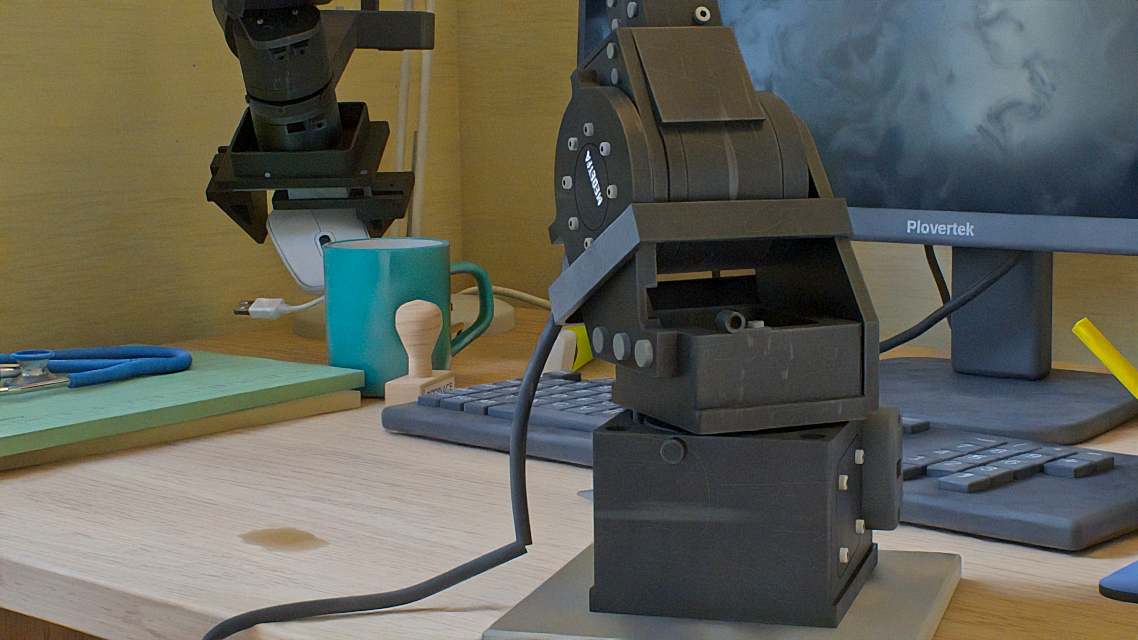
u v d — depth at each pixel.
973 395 1.171
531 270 1.736
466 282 1.790
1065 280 1.400
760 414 0.716
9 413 1.118
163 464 1.070
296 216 1.379
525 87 1.717
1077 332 0.708
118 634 0.829
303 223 1.372
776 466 0.710
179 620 0.800
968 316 1.234
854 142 1.200
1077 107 1.111
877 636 0.701
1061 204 1.119
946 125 1.161
